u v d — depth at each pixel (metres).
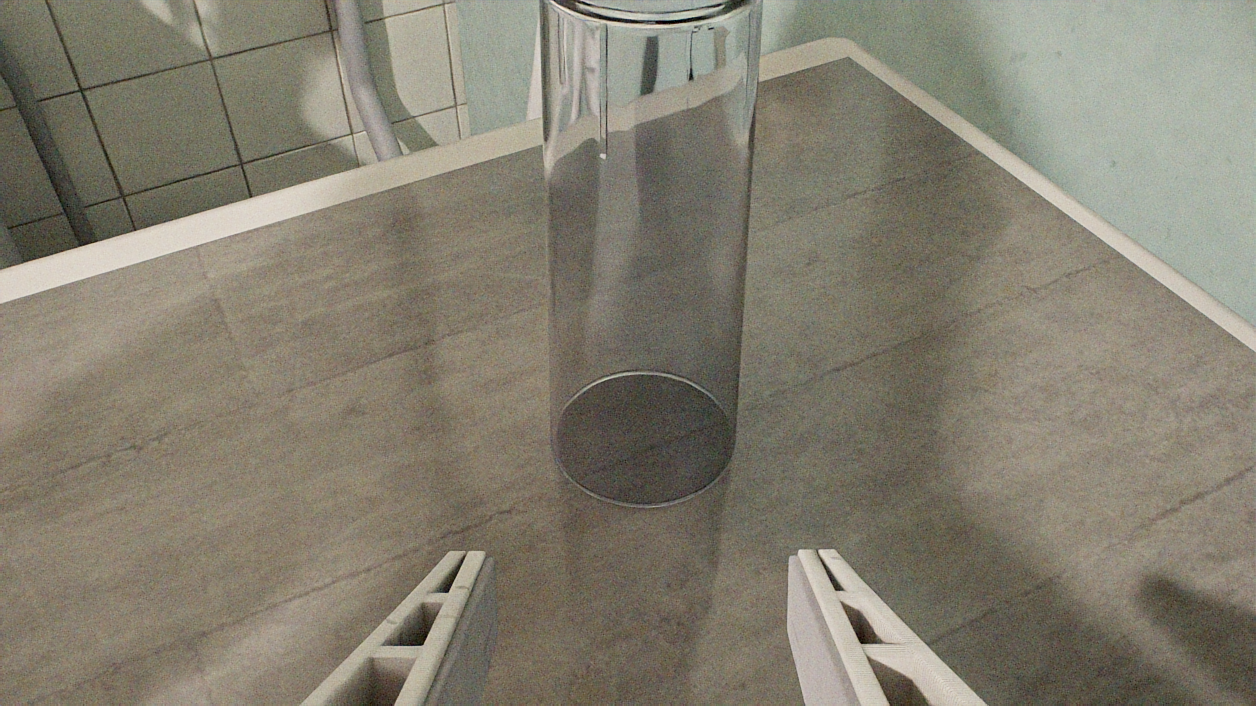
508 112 1.376
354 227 0.420
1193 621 0.294
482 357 0.368
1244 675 0.282
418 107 1.488
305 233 0.418
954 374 0.363
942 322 0.382
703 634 0.291
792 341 0.375
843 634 0.092
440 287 0.395
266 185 1.448
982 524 0.318
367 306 0.387
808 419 0.348
